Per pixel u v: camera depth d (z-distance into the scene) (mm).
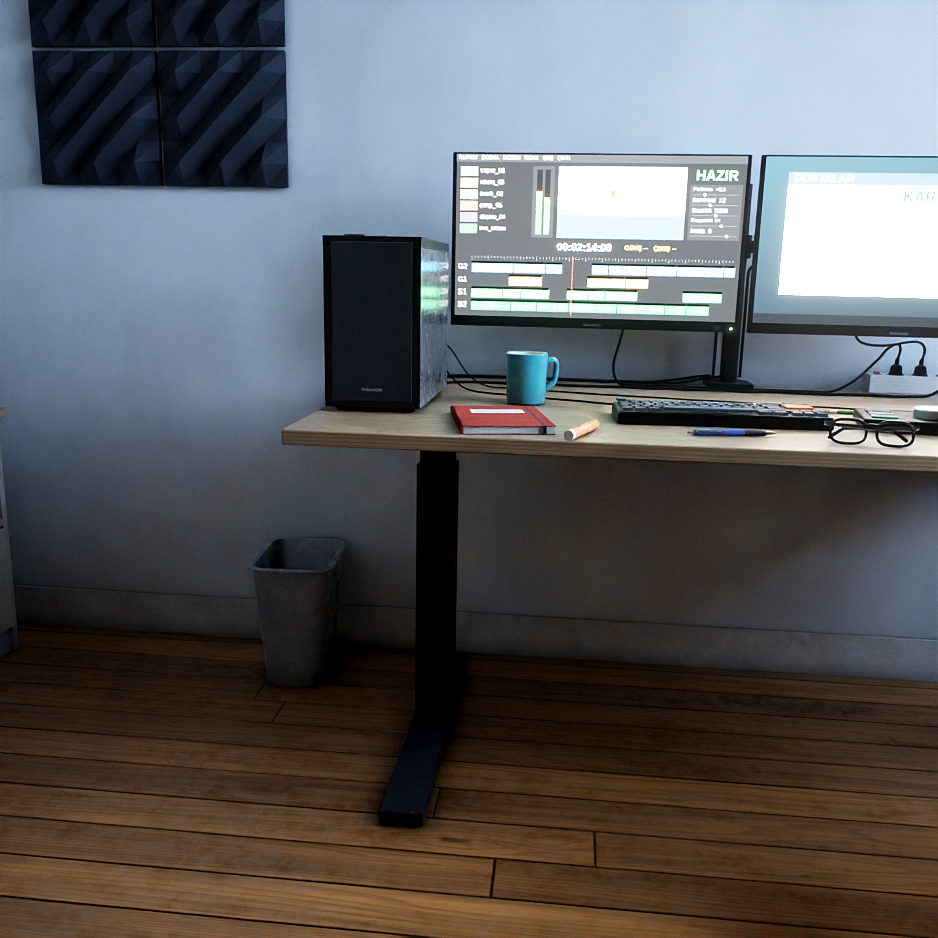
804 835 1593
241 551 2339
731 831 1600
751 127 1994
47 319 2263
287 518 2306
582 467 2196
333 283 1533
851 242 1830
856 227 1823
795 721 2001
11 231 2225
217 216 2162
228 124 2090
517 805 1664
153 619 2401
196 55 2073
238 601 2363
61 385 2296
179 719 1951
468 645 2319
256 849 1523
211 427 2276
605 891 1438
